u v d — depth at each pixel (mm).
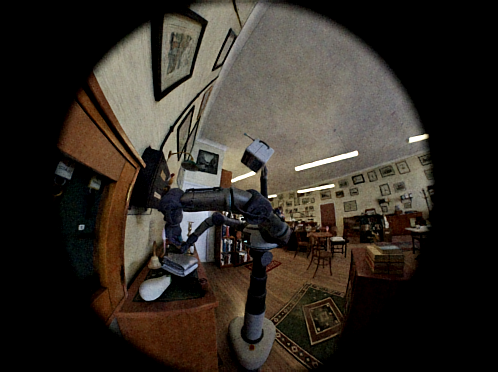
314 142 2253
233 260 1926
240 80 1045
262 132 2281
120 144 85
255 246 430
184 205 180
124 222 126
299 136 2189
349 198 3262
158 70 104
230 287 1105
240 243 2098
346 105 926
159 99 192
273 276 1420
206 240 2083
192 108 684
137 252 258
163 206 162
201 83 535
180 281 277
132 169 142
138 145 215
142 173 256
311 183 5376
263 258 436
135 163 149
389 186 1530
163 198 159
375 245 307
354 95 673
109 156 68
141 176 252
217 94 1292
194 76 346
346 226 3013
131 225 238
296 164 3594
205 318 168
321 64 515
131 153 121
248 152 599
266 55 616
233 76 973
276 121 1877
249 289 426
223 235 1907
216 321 468
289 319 454
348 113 1051
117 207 103
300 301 671
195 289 255
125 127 126
